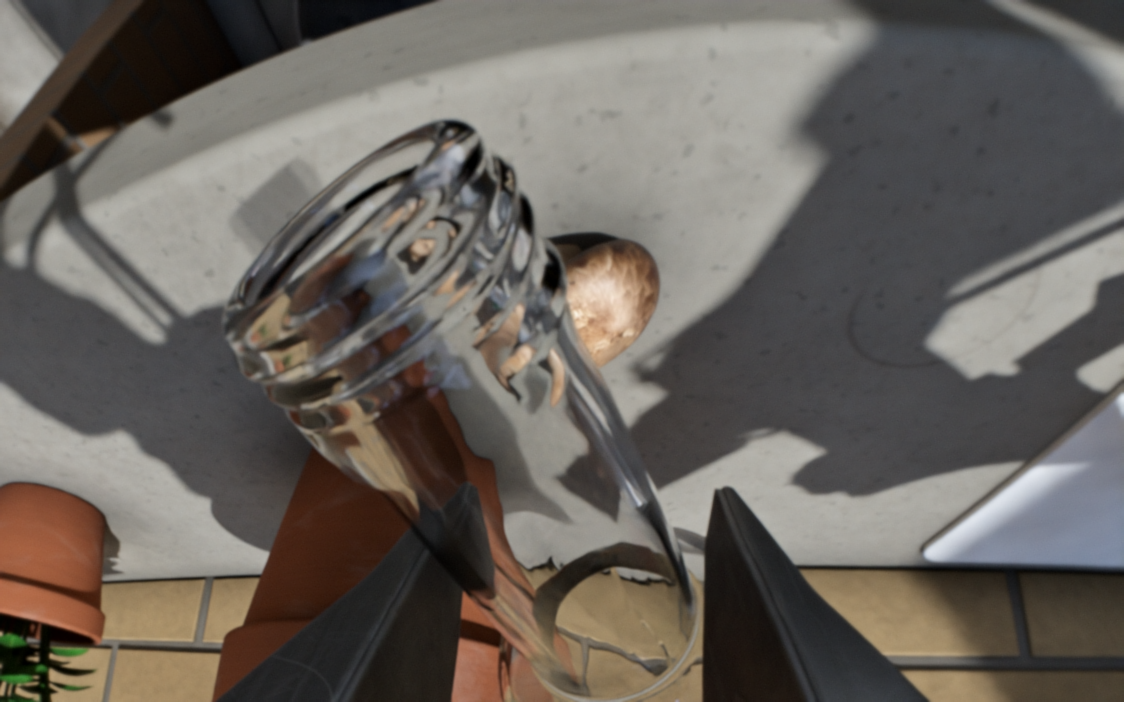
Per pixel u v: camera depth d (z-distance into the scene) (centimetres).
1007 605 30.1
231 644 22.0
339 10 39.1
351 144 12.3
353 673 6.0
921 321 14.4
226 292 17.7
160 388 23.3
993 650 29.8
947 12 6.8
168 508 36.6
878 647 32.7
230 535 40.8
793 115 9.7
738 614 6.7
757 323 16.4
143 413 25.4
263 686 6.0
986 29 6.4
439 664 8.7
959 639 30.9
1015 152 8.3
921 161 9.6
